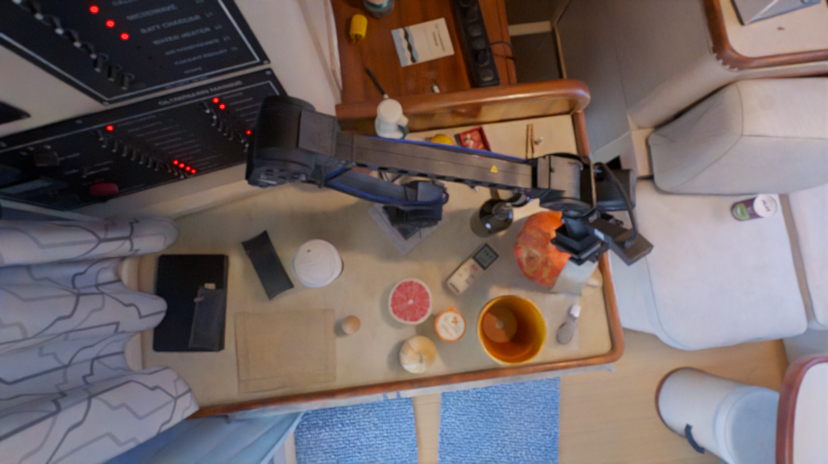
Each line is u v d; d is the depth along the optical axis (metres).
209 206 0.966
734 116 1.121
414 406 1.819
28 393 0.618
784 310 1.452
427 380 0.923
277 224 0.982
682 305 1.449
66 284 0.737
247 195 0.971
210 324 0.916
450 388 0.976
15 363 0.630
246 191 0.946
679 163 1.325
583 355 0.957
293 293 0.964
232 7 0.420
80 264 0.775
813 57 1.085
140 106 0.543
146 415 0.705
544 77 2.234
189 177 0.825
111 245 0.691
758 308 1.453
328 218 0.985
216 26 0.440
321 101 0.724
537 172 0.573
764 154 1.151
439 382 0.922
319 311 0.951
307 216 0.985
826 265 1.477
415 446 1.786
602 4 1.613
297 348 0.944
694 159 1.262
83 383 0.711
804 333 1.764
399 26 1.070
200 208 0.960
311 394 0.919
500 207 0.812
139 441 0.689
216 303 0.923
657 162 1.440
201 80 0.525
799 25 1.118
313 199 0.990
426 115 0.925
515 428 1.799
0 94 0.456
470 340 0.958
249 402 0.917
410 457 1.782
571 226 0.699
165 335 0.935
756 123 1.096
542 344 0.831
